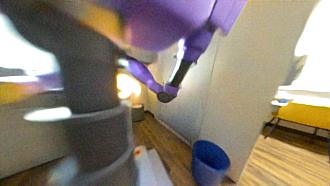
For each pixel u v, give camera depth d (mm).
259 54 438
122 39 139
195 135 824
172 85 428
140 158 542
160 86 507
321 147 990
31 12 110
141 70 490
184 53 328
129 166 201
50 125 115
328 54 1025
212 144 679
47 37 92
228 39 538
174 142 962
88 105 126
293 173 673
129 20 144
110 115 141
